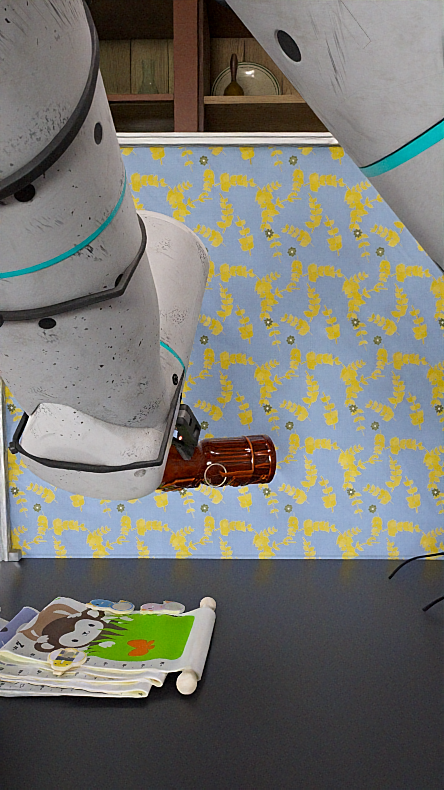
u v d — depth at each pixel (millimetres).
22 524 1154
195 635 824
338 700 719
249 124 1565
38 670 761
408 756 626
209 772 603
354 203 1082
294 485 1141
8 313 263
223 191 1081
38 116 202
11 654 777
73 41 203
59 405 339
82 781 591
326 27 124
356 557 1156
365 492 1141
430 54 115
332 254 1092
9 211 221
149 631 865
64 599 933
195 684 719
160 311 425
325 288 1099
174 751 633
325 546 1154
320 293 1100
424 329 1106
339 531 1150
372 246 1090
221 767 610
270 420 1127
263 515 1148
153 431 393
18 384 330
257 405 1124
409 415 1124
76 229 244
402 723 678
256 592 1011
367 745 642
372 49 121
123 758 622
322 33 126
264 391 1121
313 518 1148
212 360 1116
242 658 810
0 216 222
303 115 1498
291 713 695
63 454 372
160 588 1026
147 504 1147
